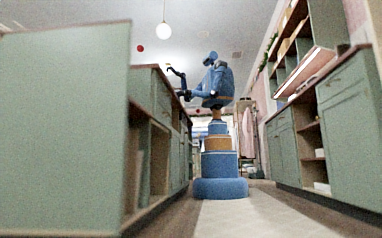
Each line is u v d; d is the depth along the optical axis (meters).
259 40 4.073
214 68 2.214
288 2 2.863
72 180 0.752
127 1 3.046
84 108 0.809
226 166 2.040
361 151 1.050
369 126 0.981
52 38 0.899
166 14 3.324
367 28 1.441
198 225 1.103
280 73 2.695
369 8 0.977
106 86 0.818
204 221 1.178
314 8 1.717
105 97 0.808
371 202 0.988
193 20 3.474
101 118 0.791
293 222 1.128
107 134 0.774
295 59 2.358
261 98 4.704
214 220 1.195
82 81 0.836
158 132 1.560
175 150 1.765
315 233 0.948
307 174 1.829
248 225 1.088
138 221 1.023
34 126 0.817
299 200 1.791
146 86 1.193
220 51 4.448
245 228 1.039
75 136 0.788
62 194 0.745
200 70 5.336
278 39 2.556
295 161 1.910
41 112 0.827
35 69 0.875
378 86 0.968
